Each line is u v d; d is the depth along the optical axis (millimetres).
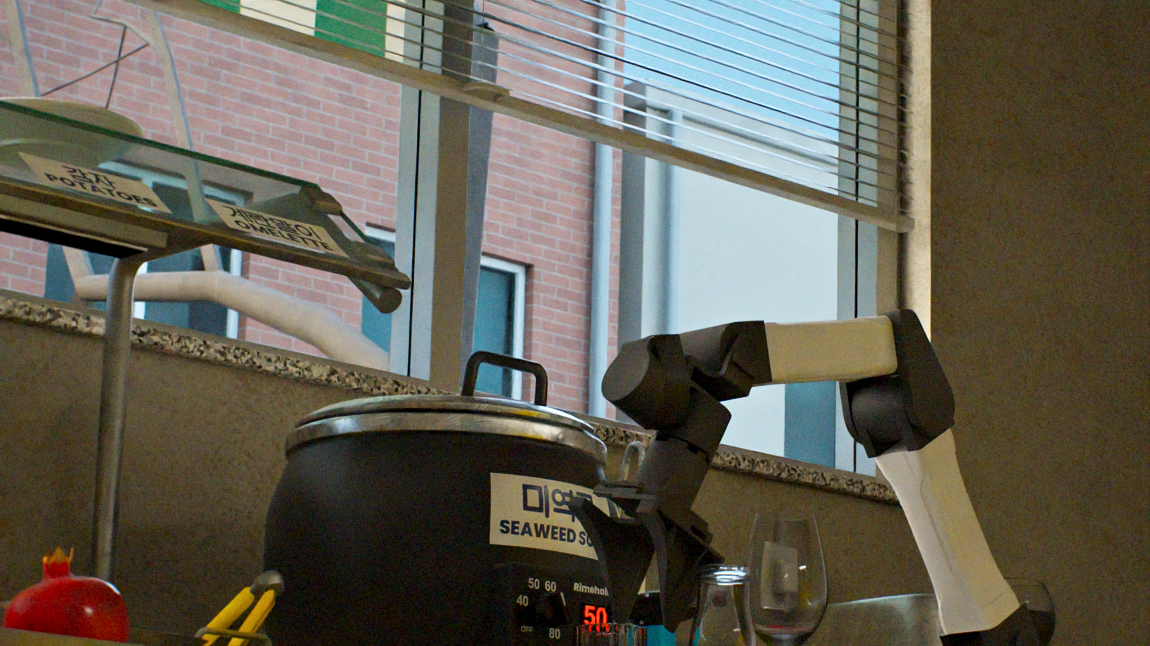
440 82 3594
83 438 3163
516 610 2856
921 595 3517
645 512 2685
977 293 4221
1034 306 4306
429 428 2917
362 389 3409
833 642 3587
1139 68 4567
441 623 2867
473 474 2901
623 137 3794
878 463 3001
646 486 2726
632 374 2728
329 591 2895
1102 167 4466
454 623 2869
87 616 2347
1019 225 4309
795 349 2864
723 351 2783
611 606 2770
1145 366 4468
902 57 4264
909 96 4241
